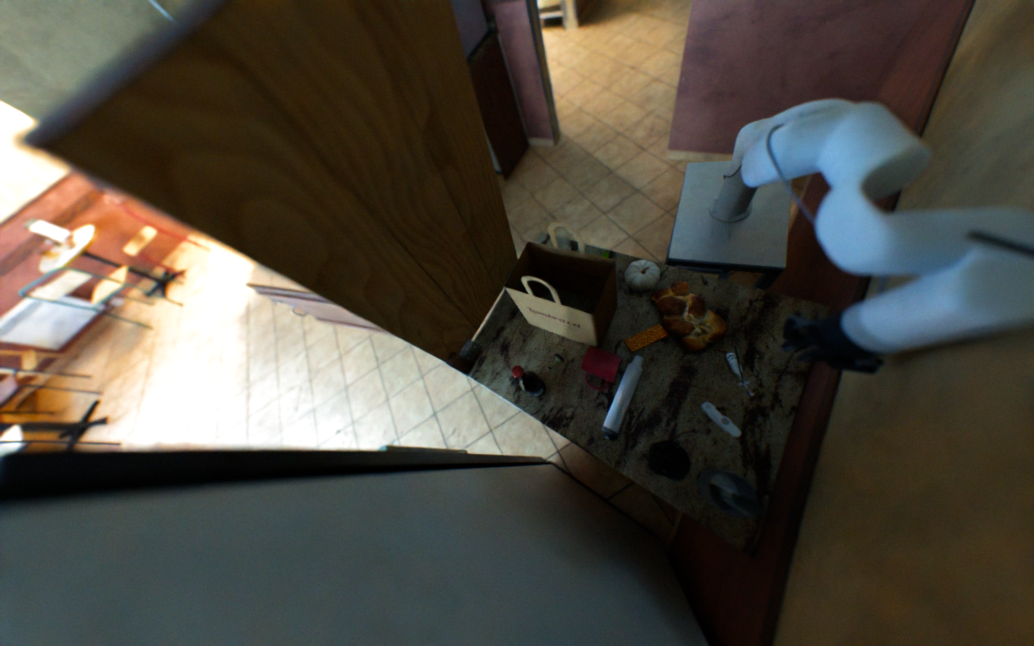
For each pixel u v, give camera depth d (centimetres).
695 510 72.4
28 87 208.6
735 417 77.5
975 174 55.5
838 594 44.3
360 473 45.3
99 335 394.0
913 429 43.5
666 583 79.1
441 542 38.5
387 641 23.5
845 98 160.7
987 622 29.6
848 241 40.1
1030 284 32.9
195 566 21.3
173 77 27.4
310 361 263.4
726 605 70.9
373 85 41.7
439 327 86.0
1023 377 34.6
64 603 17.0
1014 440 32.9
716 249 104.1
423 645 24.8
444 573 33.6
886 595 38.3
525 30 209.4
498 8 207.1
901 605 36.4
